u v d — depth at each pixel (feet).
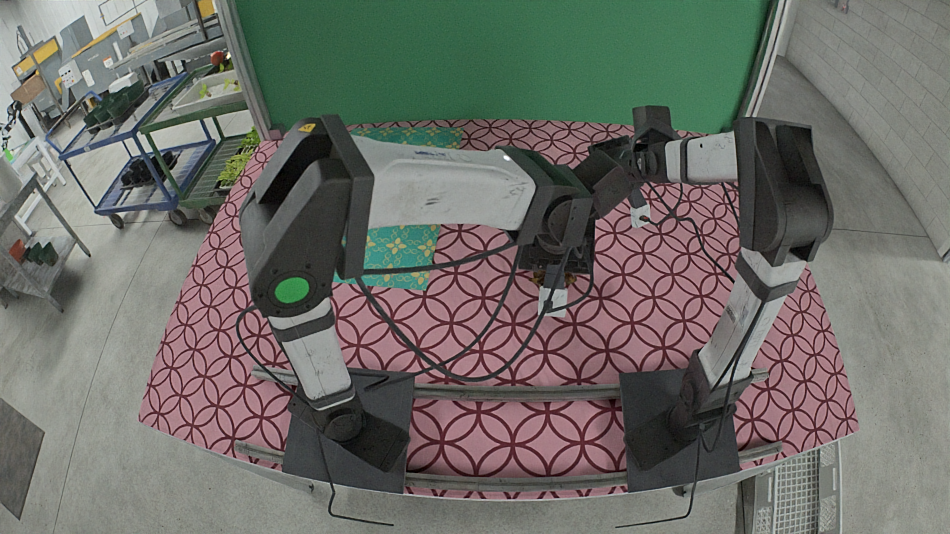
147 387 1.952
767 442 1.704
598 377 2.073
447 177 1.011
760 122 1.011
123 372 4.805
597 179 1.413
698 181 1.534
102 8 10.555
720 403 1.442
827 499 3.169
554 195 1.235
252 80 3.089
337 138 0.869
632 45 2.909
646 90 3.231
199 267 2.606
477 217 1.167
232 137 7.452
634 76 3.137
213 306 2.386
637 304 2.349
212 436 1.810
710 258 1.770
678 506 3.786
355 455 1.739
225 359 2.138
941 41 4.523
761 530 3.319
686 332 2.207
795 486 3.587
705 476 1.582
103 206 6.486
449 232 2.744
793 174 1.030
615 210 2.841
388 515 3.920
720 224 2.743
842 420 1.667
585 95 3.337
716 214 2.809
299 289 0.894
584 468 1.764
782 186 0.961
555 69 3.162
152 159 6.894
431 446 1.866
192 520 3.491
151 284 6.031
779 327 2.163
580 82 3.241
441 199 1.048
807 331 2.116
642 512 3.808
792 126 1.018
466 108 3.507
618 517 3.807
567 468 1.771
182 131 9.657
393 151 0.964
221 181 6.142
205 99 4.635
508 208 1.189
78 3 9.775
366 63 3.143
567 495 1.681
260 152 3.481
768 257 1.020
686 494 3.753
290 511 3.838
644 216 2.259
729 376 1.337
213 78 5.243
